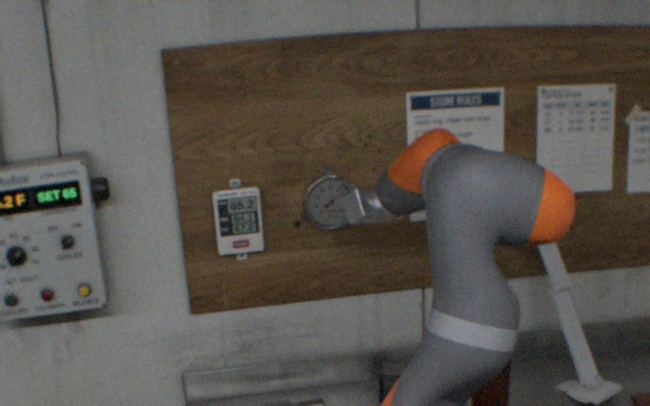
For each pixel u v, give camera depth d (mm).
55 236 1874
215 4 1782
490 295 1277
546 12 1893
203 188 1953
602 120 2019
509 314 1296
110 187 1929
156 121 1878
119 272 2023
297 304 2133
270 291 2093
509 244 1298
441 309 1310
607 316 2287
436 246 1285
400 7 1844
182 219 1978
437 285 1312
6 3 1704
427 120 1958
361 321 2181
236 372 2170
